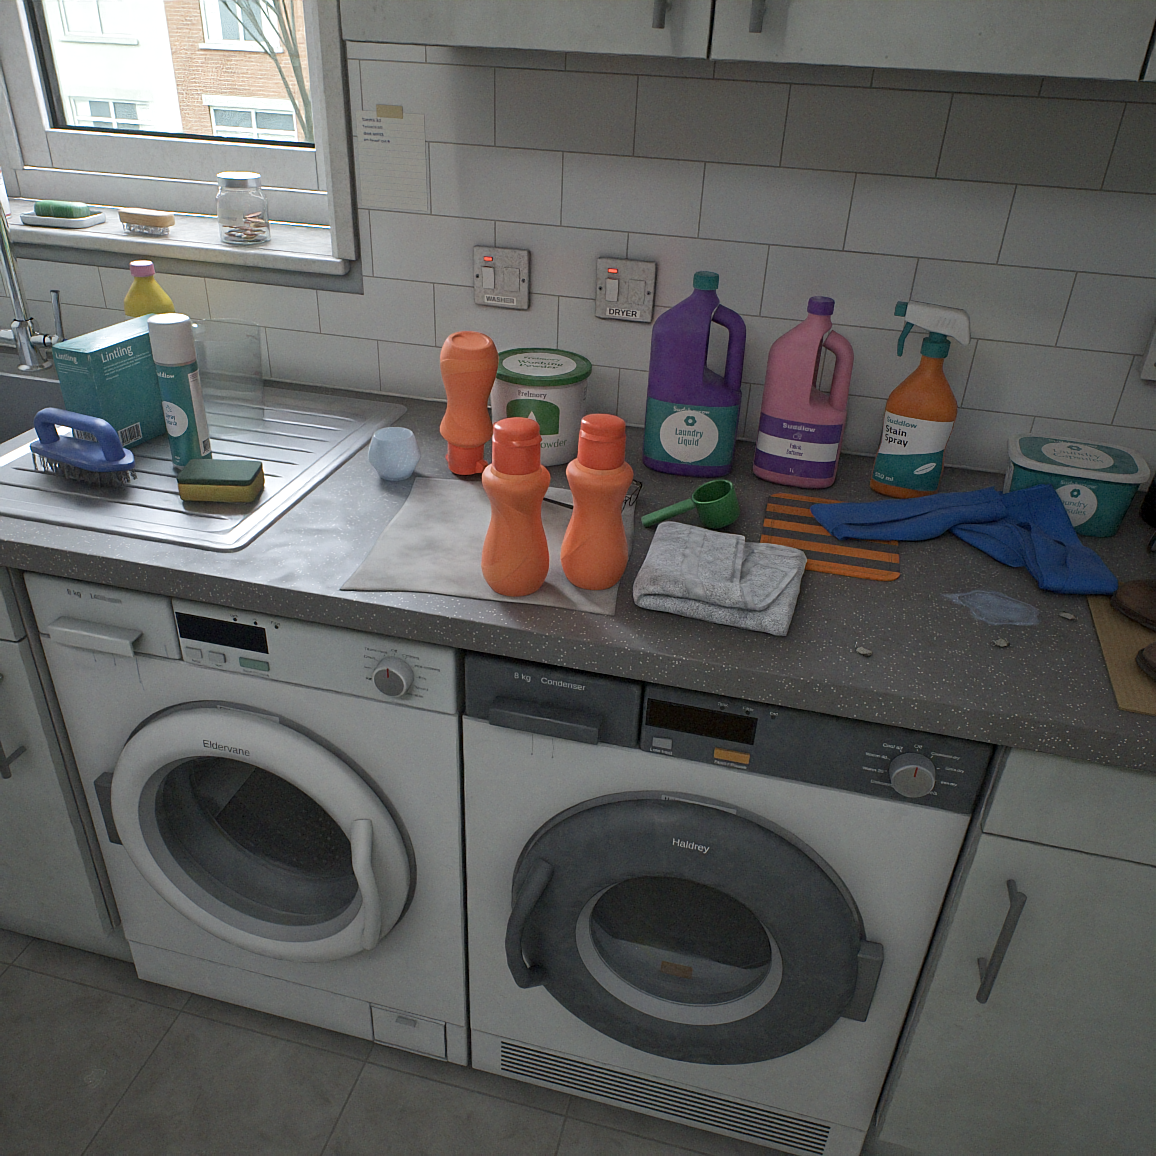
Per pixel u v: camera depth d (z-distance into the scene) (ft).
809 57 3.115
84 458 4.120
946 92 3.966
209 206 5.732
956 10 2.960
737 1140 4.816
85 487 4.161
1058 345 4.319
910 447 4.216
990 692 3.095
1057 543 3.878
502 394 4.378
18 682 4.292
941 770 3.418
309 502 4.089
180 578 3.581
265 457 4.485
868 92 4.034
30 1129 4.731
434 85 4.444
